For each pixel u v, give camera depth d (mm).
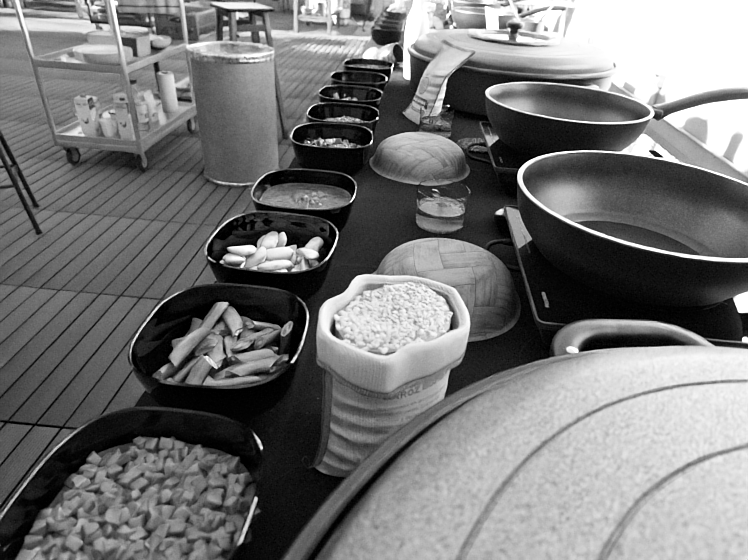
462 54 1276
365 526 223
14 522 323
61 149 3095
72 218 2372
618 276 520
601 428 264
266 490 417
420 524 216
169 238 2270
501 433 260
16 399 1456
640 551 207
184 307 528
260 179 779
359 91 1338
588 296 572
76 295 1888
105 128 2784
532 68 1276
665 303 541
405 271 622
